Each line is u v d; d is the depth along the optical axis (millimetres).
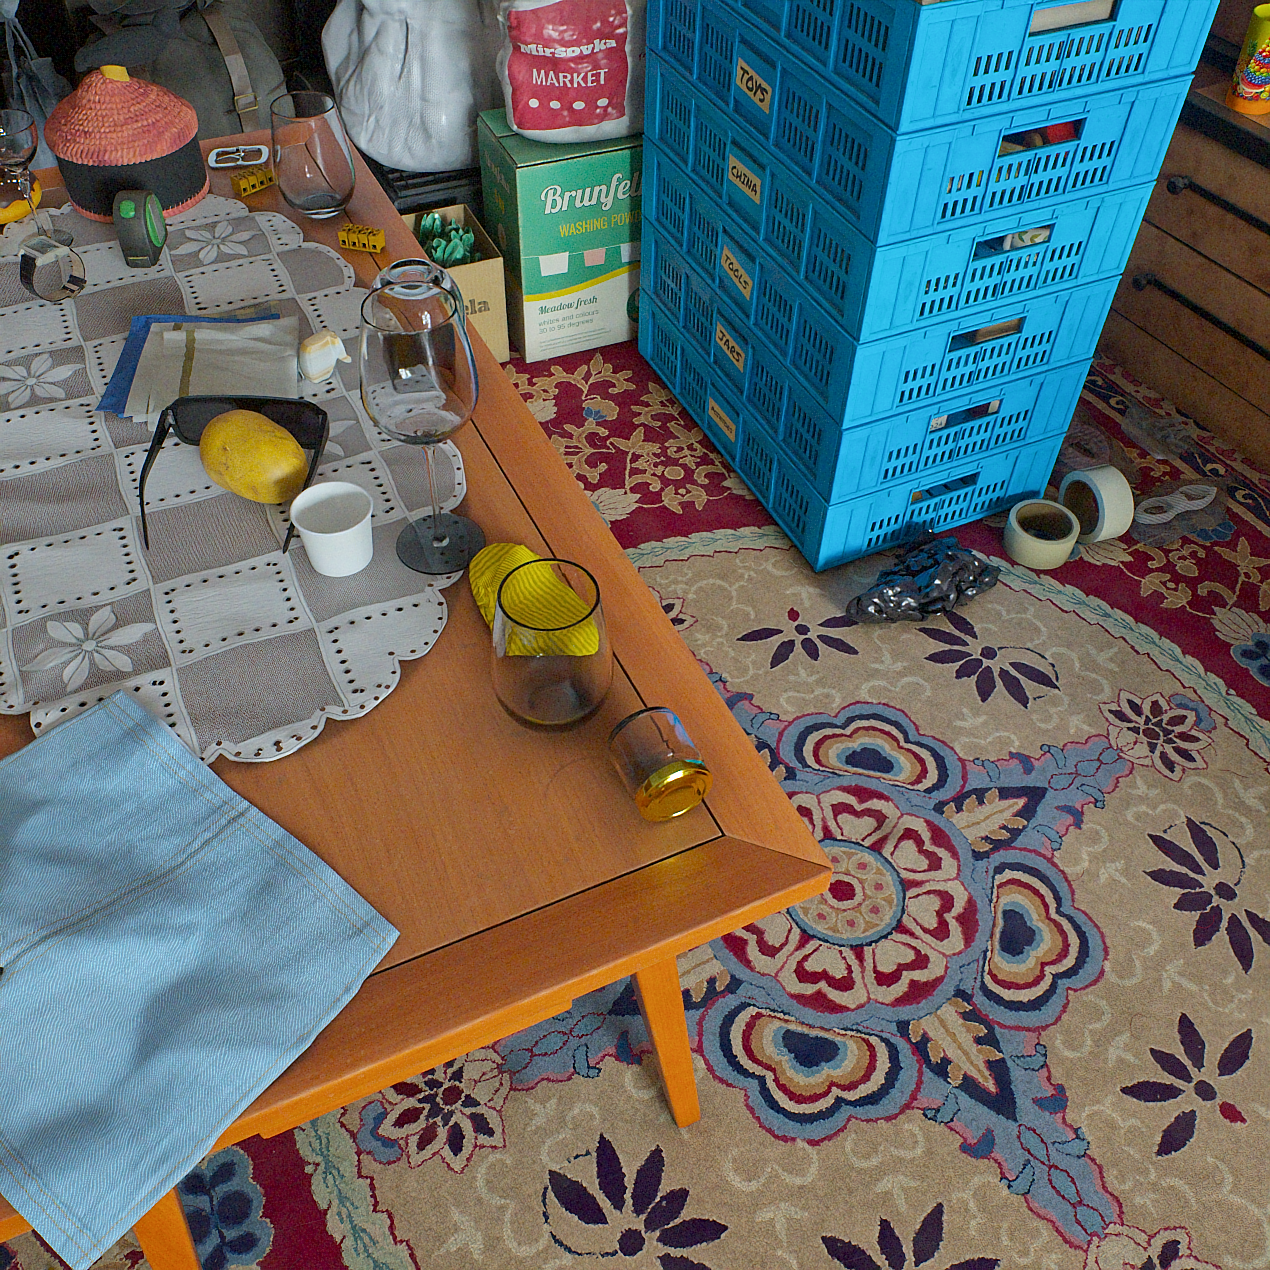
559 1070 1226
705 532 1777
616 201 1907
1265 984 1304
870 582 1713
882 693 1573
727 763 868
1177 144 1829
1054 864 1402
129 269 1297
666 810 818
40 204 1393
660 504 1818
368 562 994
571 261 1951
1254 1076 1235
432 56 1888
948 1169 1167
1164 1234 1130
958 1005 1282
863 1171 1164
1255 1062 1245
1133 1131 1195
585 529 1034
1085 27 1249
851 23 1265
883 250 1338
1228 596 1707
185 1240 933
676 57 1638
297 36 2269
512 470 1085
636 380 2031
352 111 1981
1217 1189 1159
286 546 1003
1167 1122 1201
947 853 1410
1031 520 1786
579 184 1859
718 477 1863
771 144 1471
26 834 800
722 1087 1217
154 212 1288
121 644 930
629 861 812
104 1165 665
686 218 1744
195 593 967
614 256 1978
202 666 922
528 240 1892
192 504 1047
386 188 2050
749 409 1746
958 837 1425
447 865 807
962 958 1319
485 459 1096
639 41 1748
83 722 873
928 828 1433
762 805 844
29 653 924
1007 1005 1283
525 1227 1124
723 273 1692
